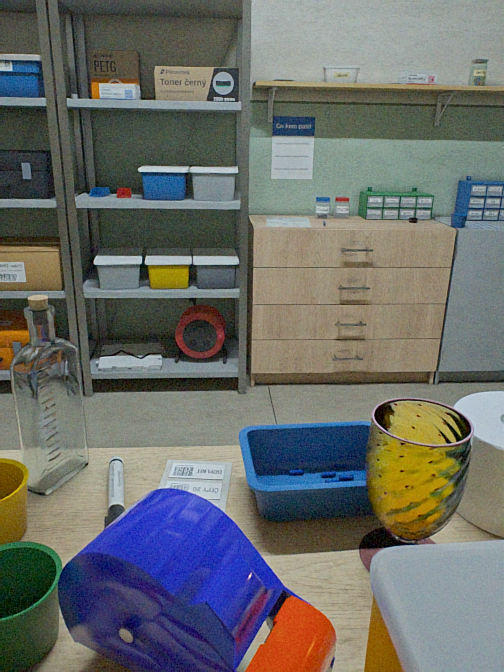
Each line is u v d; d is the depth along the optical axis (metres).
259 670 0.334
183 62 2.644
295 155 2.824
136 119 2.718
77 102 2.242
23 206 2.368
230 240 2.955
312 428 0.630
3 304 2.994
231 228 2.933
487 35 2.691
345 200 2.798
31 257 2.461
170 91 2.298
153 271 2.533
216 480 0.613
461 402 0.597
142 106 2.263
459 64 2.728
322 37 2.646
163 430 2.402
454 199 2.958
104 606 0.366
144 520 0.378
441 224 2.716
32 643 0.392
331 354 2.765
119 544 0.356
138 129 2.734
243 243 2.482
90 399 2.662
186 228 2.918
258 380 2.854
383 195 2.777
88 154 2.738
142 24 2.578
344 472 0.627
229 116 2.741
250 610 0.361
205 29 2.602
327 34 2.643
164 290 2.559
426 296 2.691
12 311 2.915
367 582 0.481
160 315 3.074
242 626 0.351
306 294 2.647
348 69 2.557
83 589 0.371
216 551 0.371
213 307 2.814
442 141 2.850
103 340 3.061
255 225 2.592
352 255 2.596
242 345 2.652
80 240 2.903
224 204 2.421
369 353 2.777
